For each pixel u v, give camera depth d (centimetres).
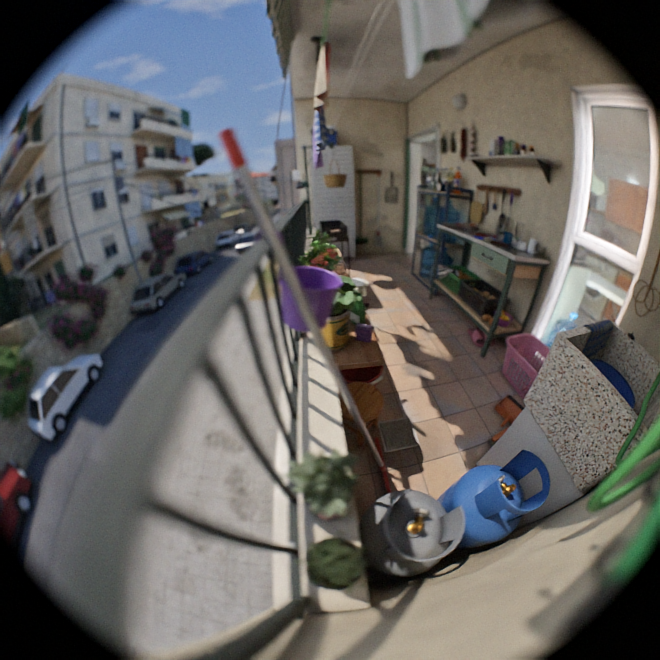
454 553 56.1
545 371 52.0
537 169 97.4
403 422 118.9
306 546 34.4
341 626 14.6
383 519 45.7
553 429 46.0
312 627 14.5
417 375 149.3
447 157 206.5
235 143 25.0
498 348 165.1
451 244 220.2
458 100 137.6
